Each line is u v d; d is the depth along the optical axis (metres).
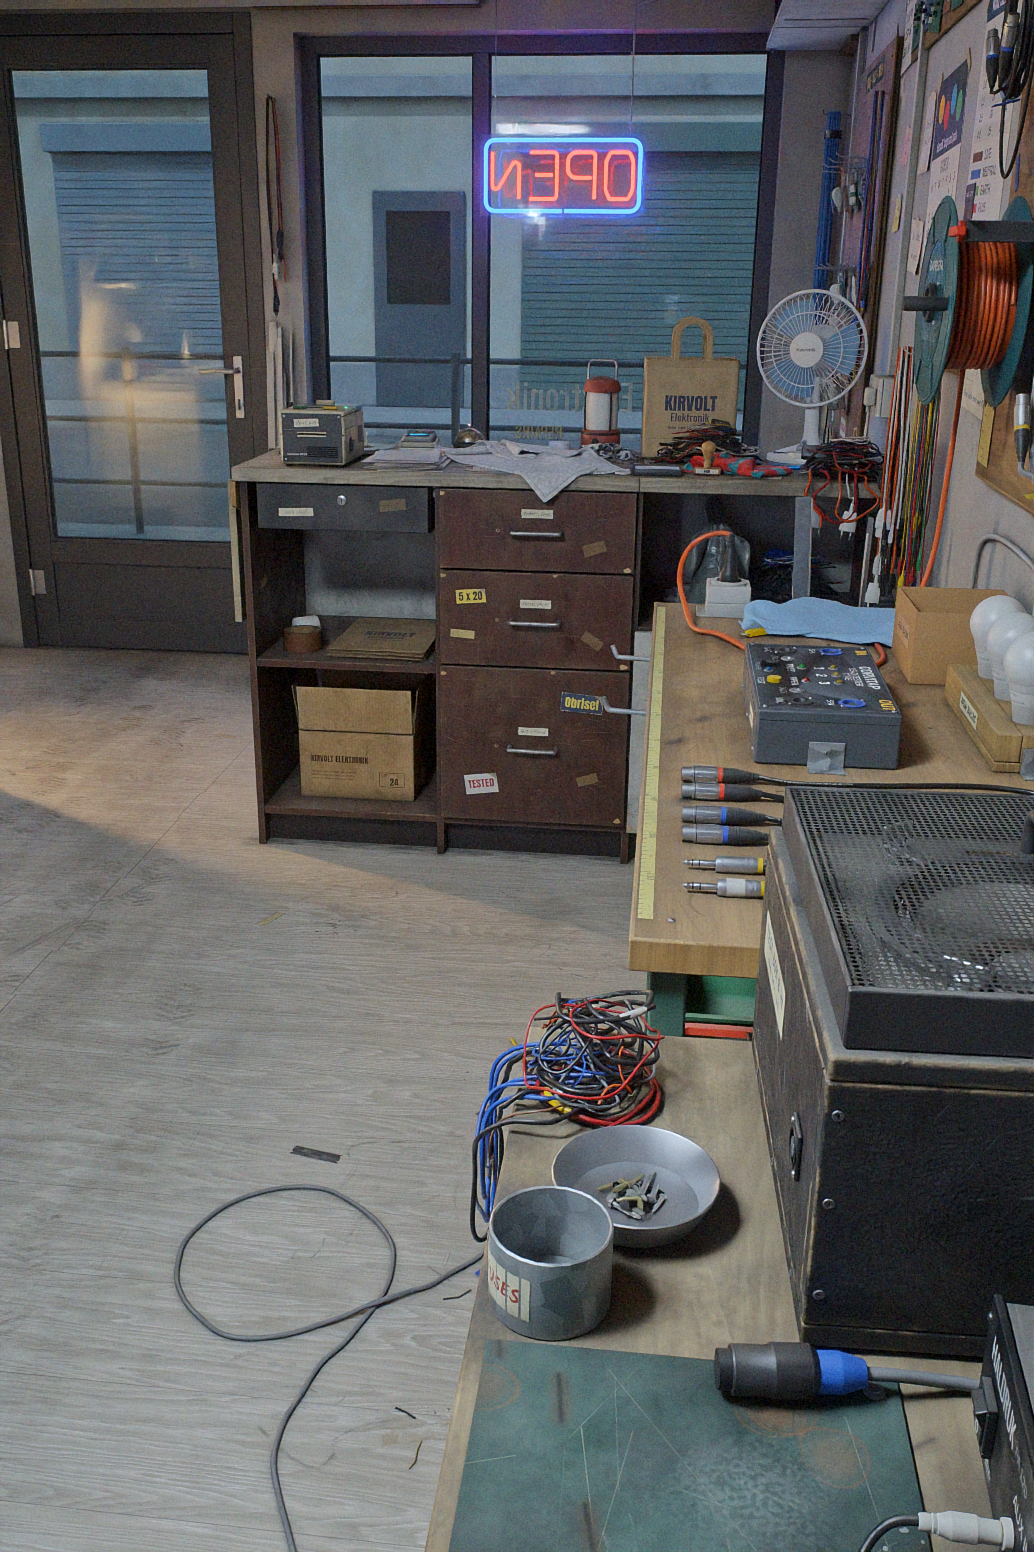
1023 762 1.526
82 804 3.752
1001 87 1.871
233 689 4.811
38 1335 1.873
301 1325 1.896
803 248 4.522
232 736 4.318
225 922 3.075
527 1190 0.819
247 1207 2.135
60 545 5.175
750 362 4.751
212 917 3.099
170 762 4.083
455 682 3.277
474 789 3.363
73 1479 1.649
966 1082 0.703
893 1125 0.715
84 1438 1.708
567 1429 0.712
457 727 3.315
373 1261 2.020
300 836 3.530
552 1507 0.666
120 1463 1.672
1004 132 2.186
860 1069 0.706
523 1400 0.730
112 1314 1.912
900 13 3.348
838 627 2.159
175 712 4.551
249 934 3.021
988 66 1.921
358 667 3.316
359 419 3.284
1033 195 1.921
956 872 0.844
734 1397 0.733
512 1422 0.716
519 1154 0.940
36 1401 1.763
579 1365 0.754
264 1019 2.676
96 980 2.817
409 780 3.491
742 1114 0.988
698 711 1.743
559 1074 0.973
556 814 3.360
